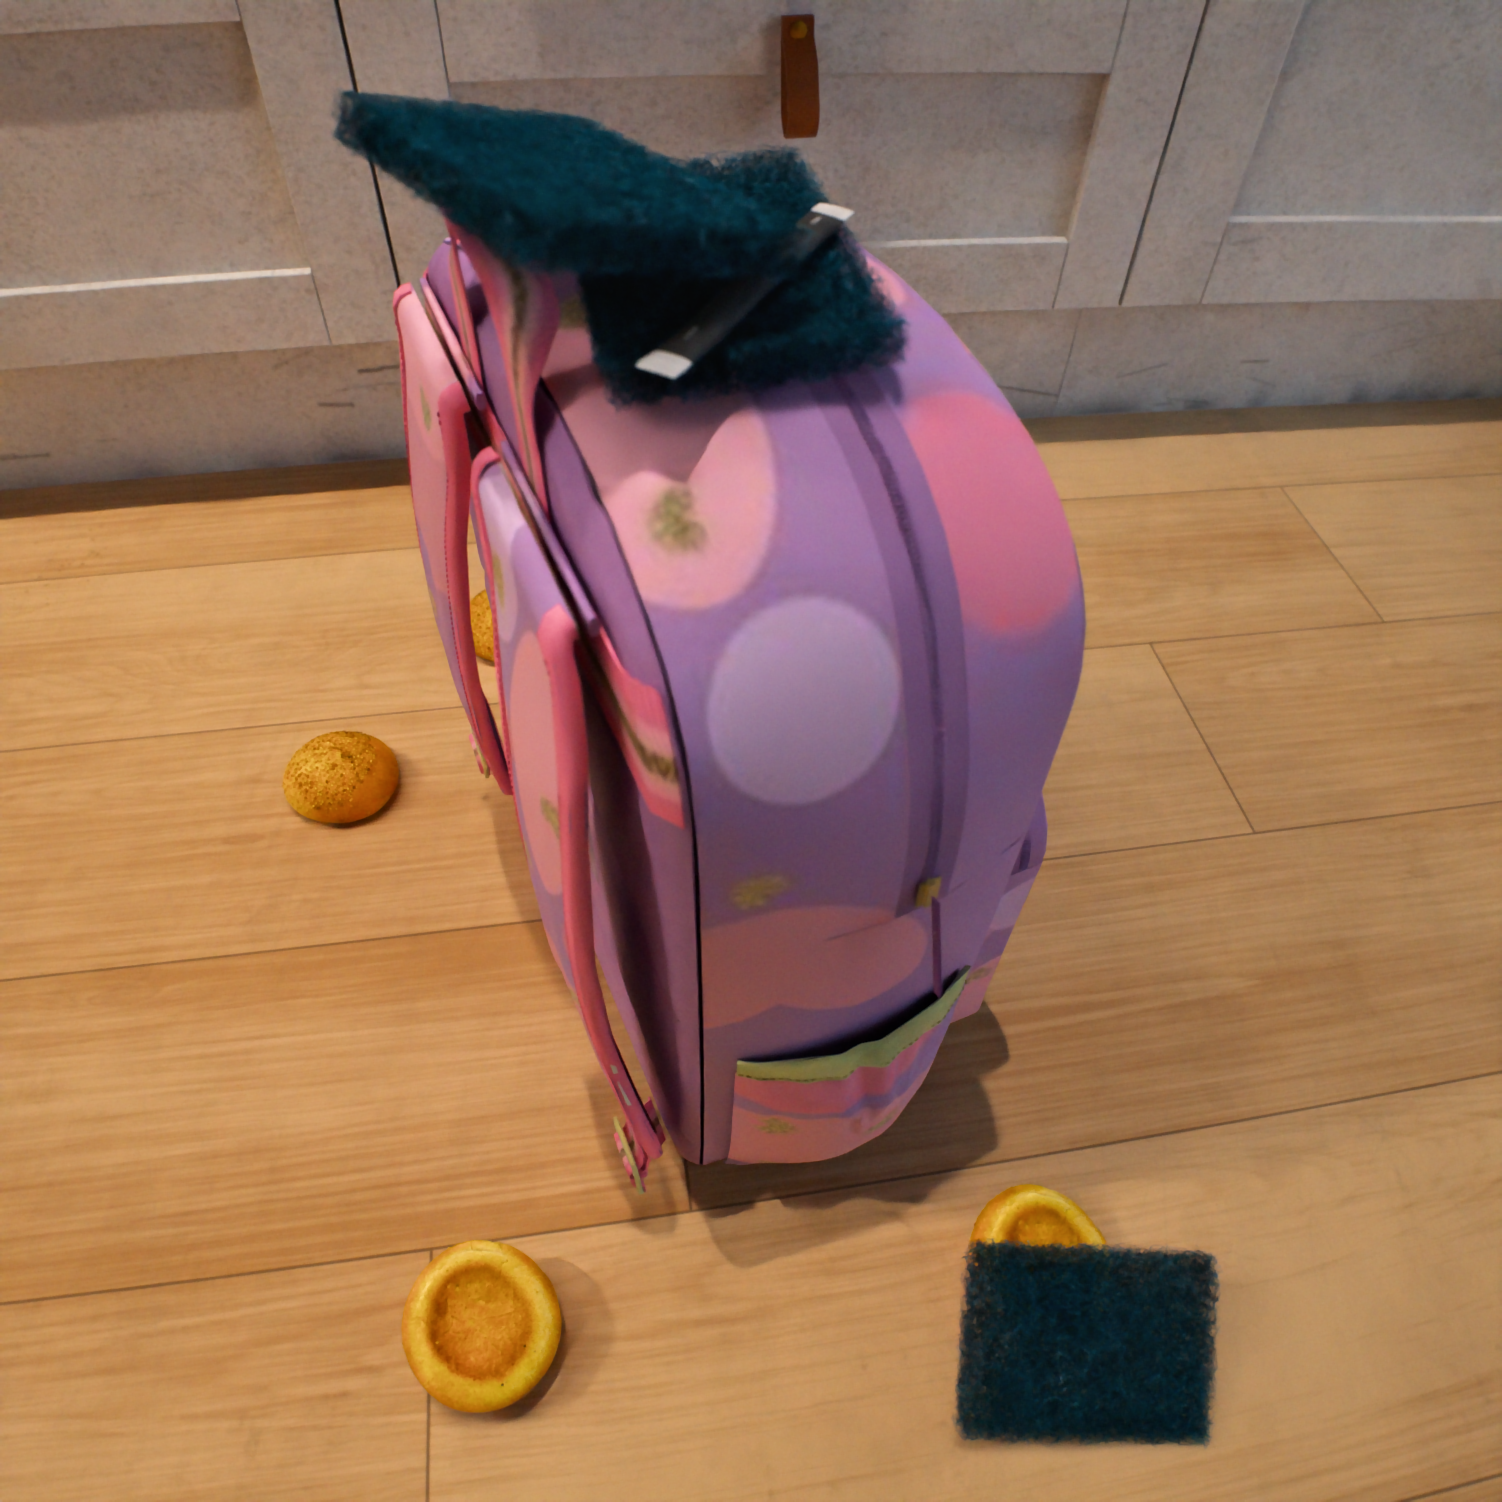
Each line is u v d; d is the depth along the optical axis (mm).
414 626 833
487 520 336
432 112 300
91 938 645
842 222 324
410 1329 480
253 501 928
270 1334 509
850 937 372
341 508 925
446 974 640
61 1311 510
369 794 699
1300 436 1057
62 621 824
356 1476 473
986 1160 579
